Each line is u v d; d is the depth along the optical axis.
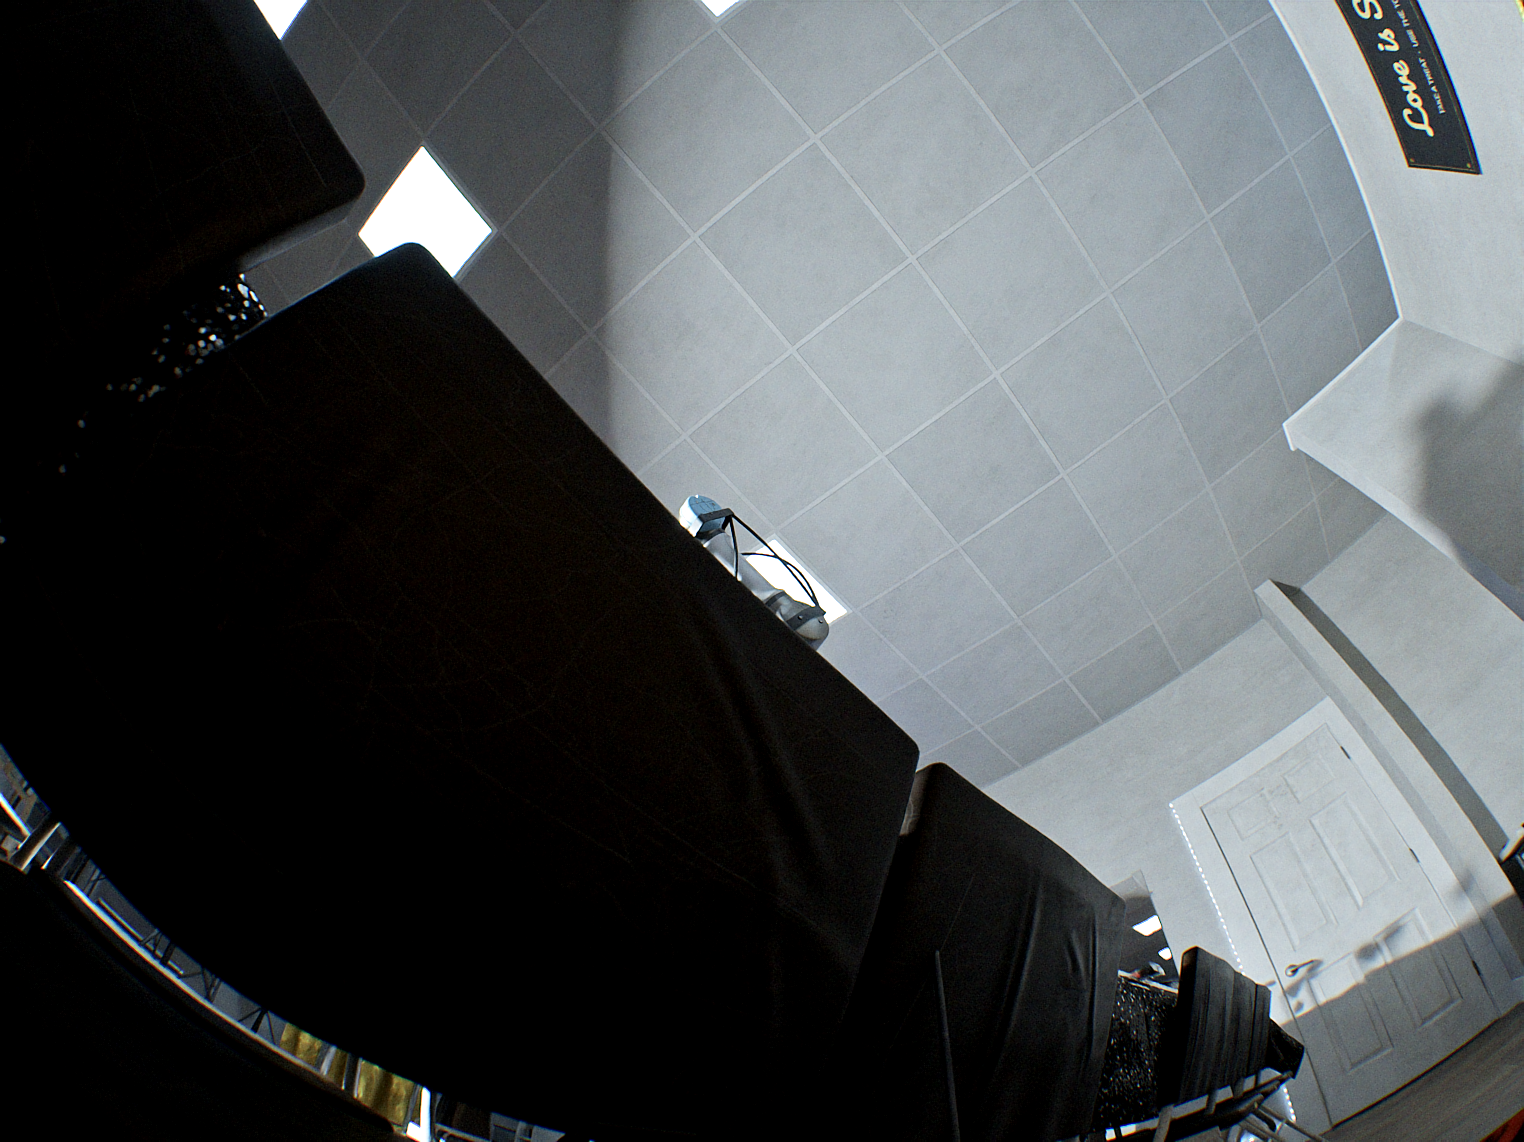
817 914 0.261
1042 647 3.127
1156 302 2.395
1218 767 2.627
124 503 0.113
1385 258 1.564
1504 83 0.642
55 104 0.080
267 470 0.164
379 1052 0.094
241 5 0.176
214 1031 0.123
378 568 0.185
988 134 2.143
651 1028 0.171
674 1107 0.151
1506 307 1.059
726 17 1.957
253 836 0.107
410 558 0.197
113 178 0.118
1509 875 0.925
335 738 0.146
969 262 2.346
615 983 0.173
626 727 0.236
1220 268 2.324
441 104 2.024
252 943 0.086
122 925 0.944
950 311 2.425
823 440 2.643
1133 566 2.928
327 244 2.226
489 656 0.205
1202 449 2.670
